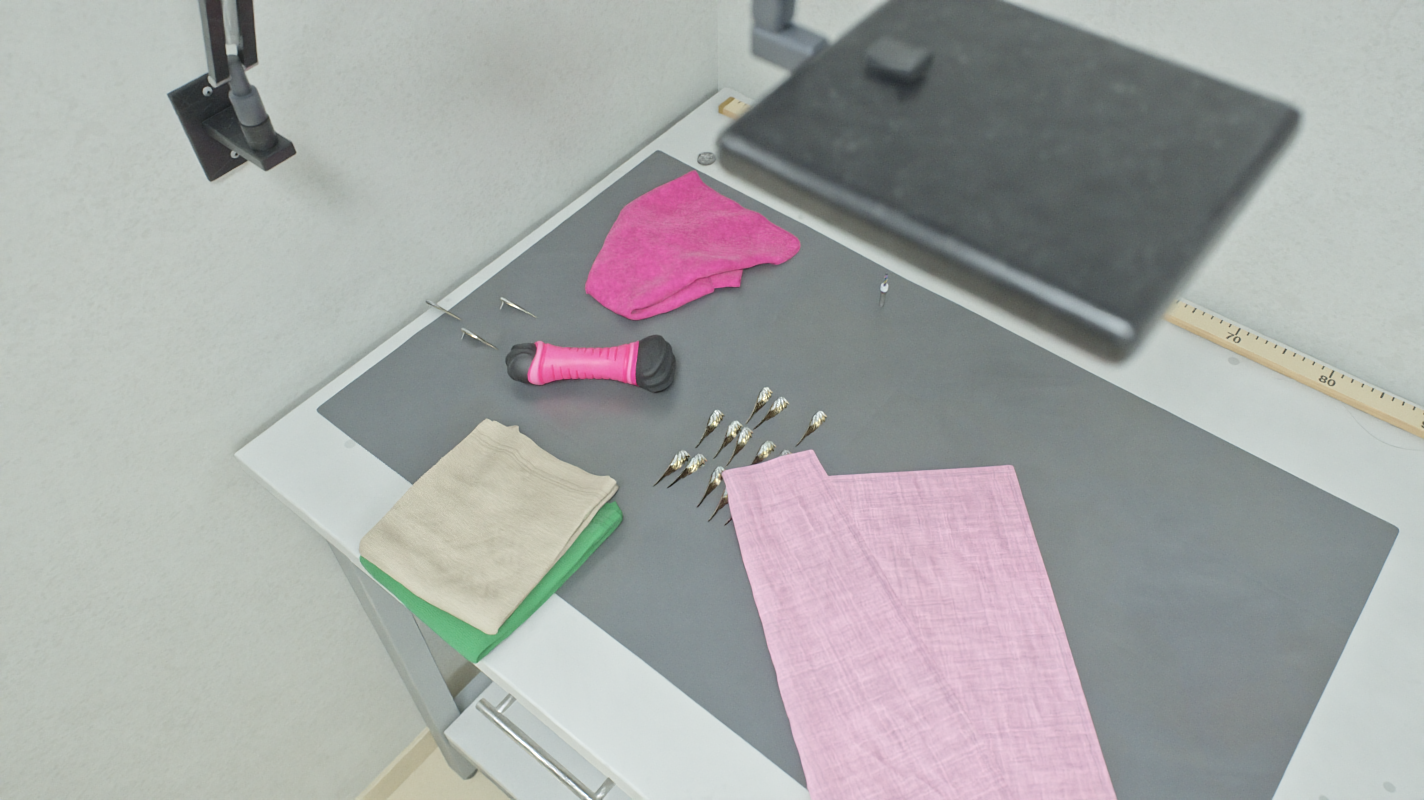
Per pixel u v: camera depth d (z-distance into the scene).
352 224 1.100
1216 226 0.363
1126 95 0.407
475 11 1.093
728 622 0.964
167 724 1.252
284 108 0.970
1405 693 0.921
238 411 1.102
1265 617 0.965
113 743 1.197
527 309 1.214
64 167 0.840
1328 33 0.969
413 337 1.186
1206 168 0.379
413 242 1.183
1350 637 0.954
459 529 1.004
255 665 1.327
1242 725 0.902
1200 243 0.357
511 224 1.302
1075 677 0.928
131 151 0.876
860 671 0.931
